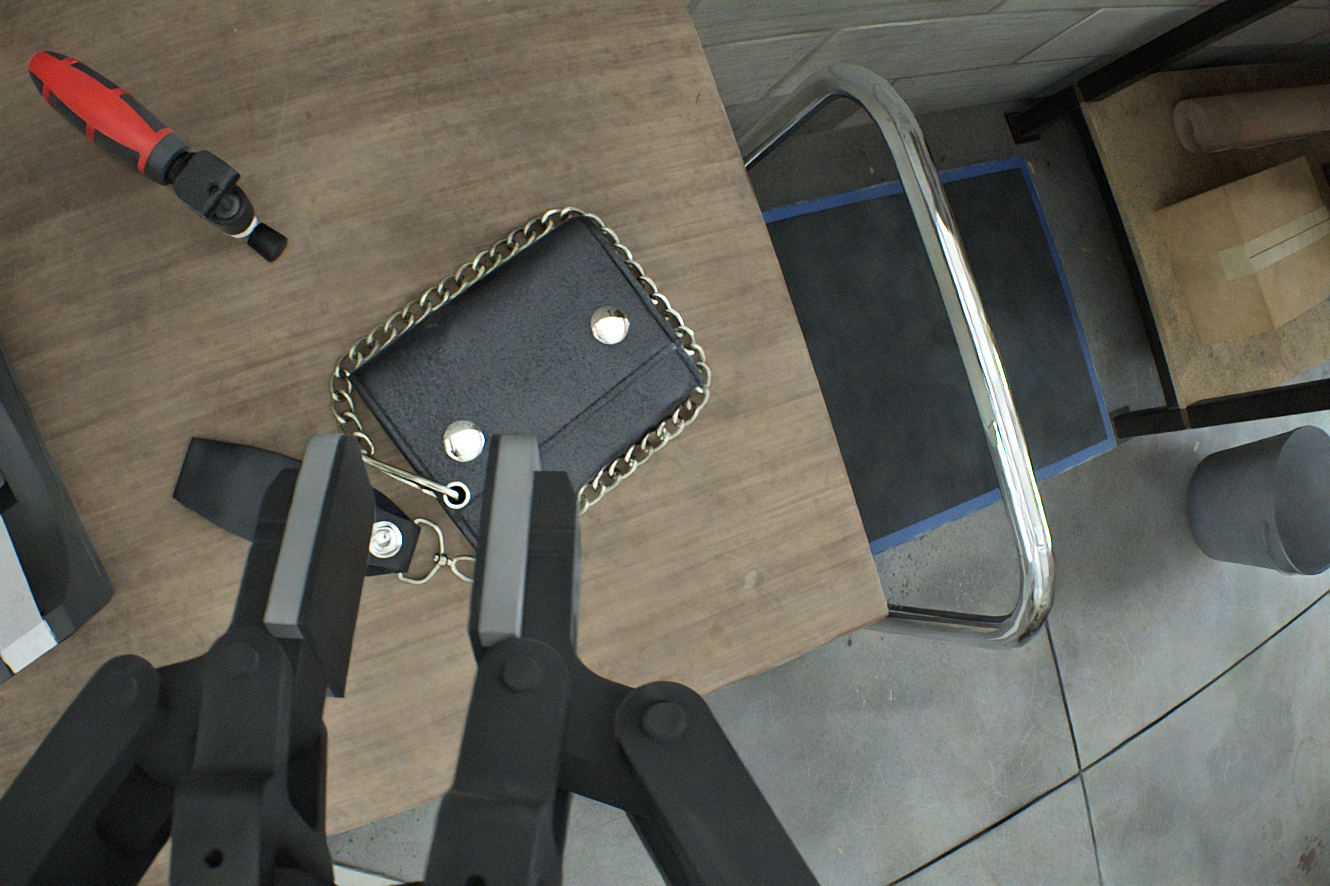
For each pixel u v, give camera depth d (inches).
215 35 14.05
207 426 13.69
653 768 4.80
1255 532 62.33
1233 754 70.24
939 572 62.08
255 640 5.16
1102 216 69.27
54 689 12.56
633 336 15.26
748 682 57.49
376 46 14.89
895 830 59.80
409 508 14.57
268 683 4.99
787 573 16.36
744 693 57.36
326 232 14.47
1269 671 72.18
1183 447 70.08
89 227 13.25
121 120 11.51
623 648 15.41
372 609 14.27
